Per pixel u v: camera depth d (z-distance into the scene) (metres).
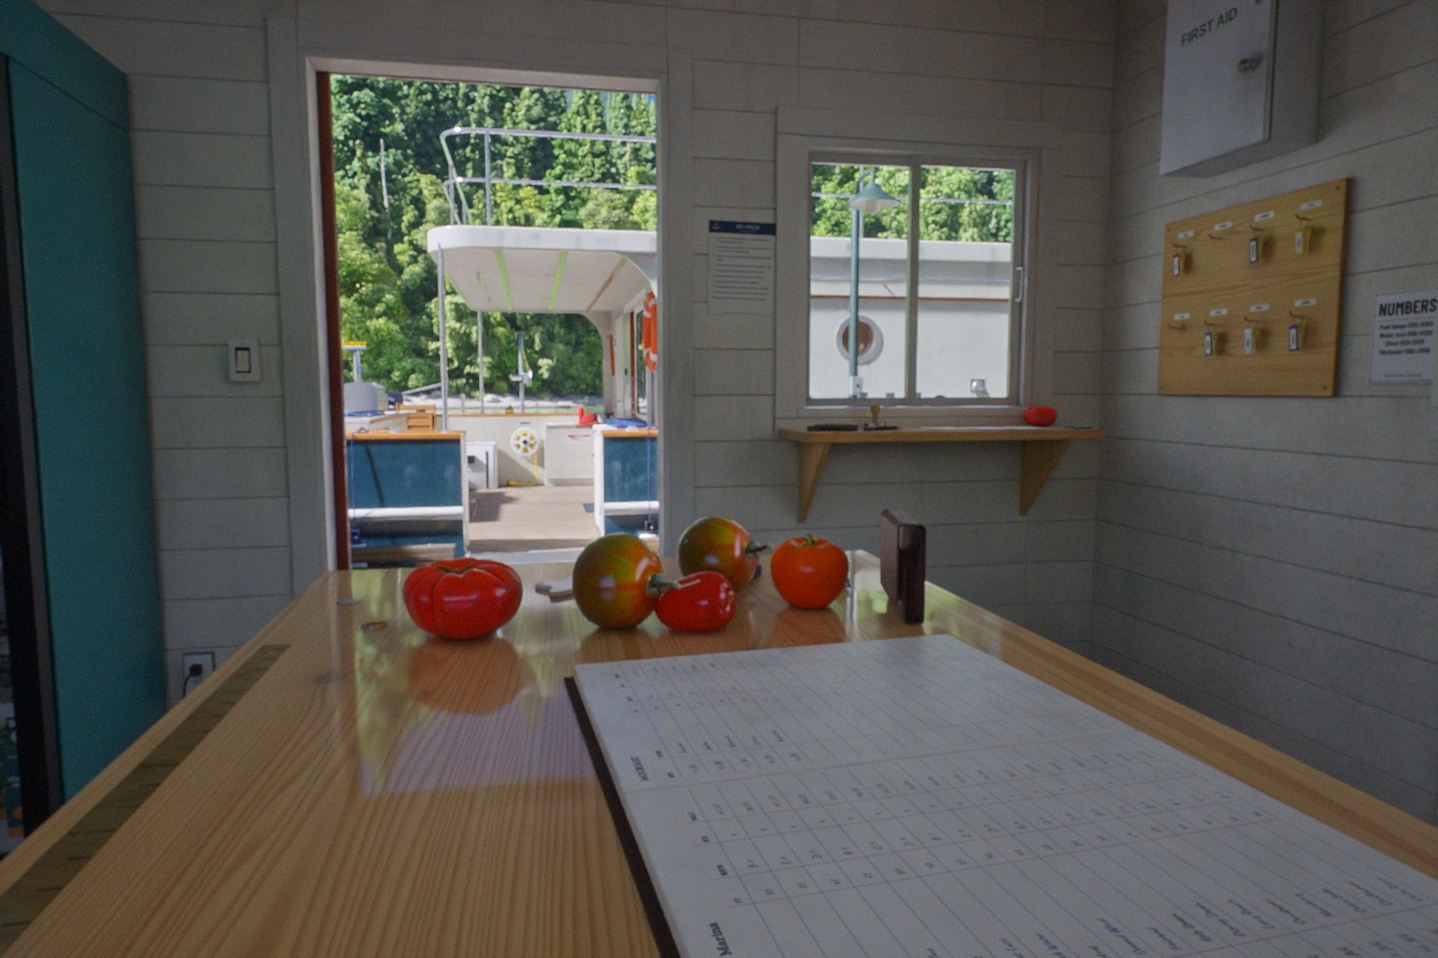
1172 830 0.398
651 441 6.307
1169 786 0.442
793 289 2.728
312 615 0.835
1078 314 2.937
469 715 0.578
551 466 10.464
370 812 0.446
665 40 2.595
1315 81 2.123
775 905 0.341
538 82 2.612
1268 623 2.316
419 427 10.478
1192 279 2.530
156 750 0.521
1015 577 2.984
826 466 2.816
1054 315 2.907
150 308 2.399
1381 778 2.015
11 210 1.776
